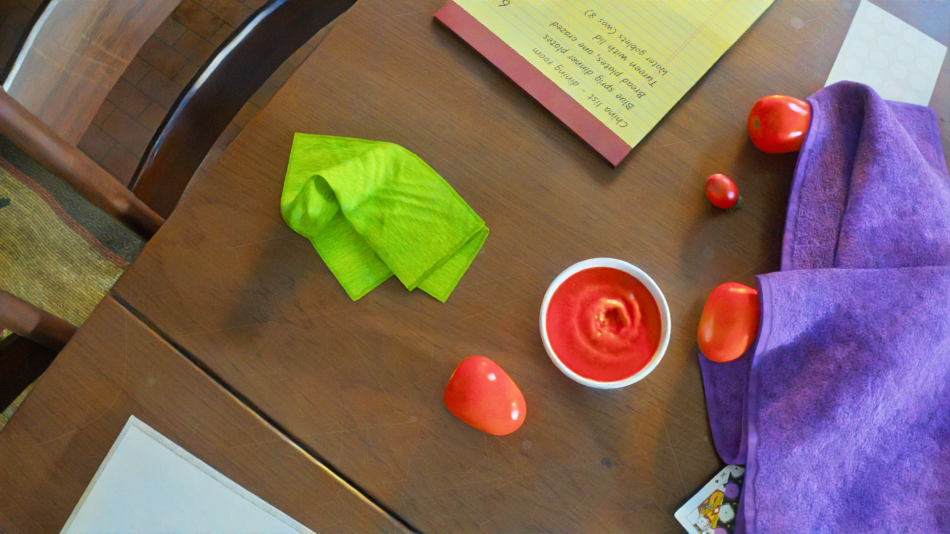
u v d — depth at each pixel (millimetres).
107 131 1459
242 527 544
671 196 626
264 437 568
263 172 626
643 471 565
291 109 642
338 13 757
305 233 609
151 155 645
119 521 542
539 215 619
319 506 555
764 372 562
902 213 581
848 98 614
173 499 548
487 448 569
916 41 673
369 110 643
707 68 652
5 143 1436
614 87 645
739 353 557
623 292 567
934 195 586
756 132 614
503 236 614
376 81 650
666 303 601
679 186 628
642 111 639
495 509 557
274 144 633
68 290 1362
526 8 665
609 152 628
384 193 610
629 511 557
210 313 593
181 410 572
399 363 585
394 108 643
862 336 546
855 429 546
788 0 682
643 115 638
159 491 549
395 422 573
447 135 637
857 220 577
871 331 546
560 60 651
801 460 543
